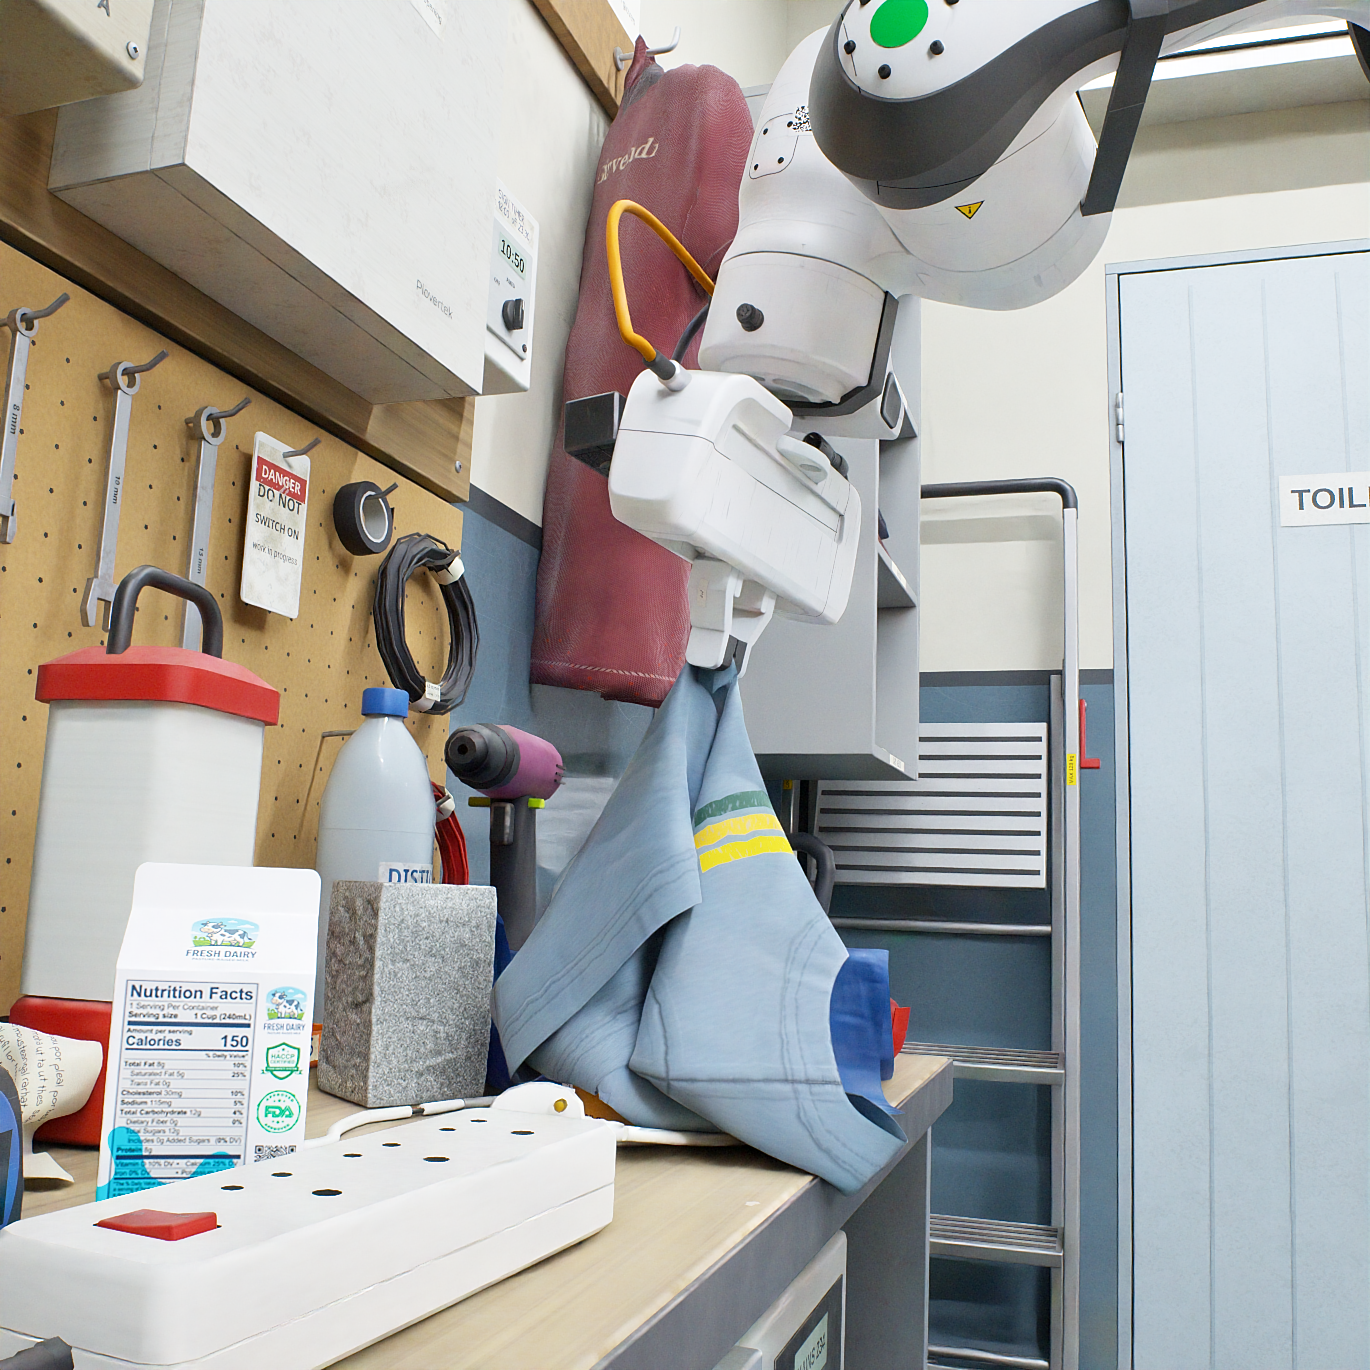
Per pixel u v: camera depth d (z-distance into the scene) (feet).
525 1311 1.151
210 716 1.870
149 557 2.544
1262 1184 6.028
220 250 2.500
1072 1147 5.896
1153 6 1.529
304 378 3.031
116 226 2.414
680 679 2.025
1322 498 6.430
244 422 2.830
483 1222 1.175
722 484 1.865
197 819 1.837
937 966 6.672
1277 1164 6.022
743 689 5.299
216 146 2.267
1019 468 6.952
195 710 1.833
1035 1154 6.373
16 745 2.224
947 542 7.013
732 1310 1.373
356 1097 2.145
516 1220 1.228
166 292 2.587
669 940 1.853
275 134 2.429
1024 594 6.836
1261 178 6.782
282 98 2.450
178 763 1.804
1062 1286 6.155
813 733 5.176
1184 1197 6.127
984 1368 6.284
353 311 2.759
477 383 3.195
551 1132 1.377
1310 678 6.321
